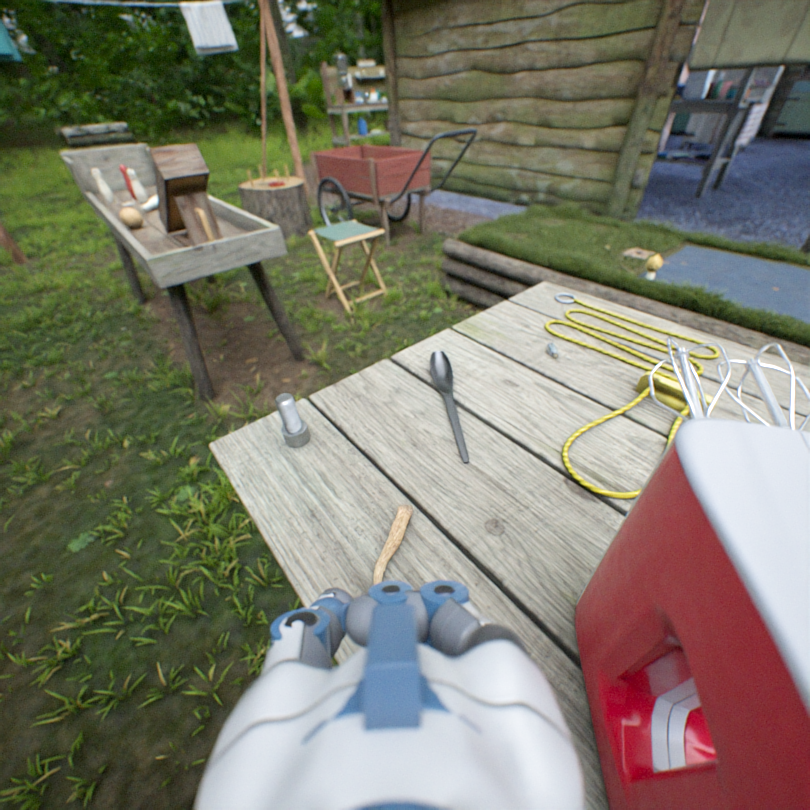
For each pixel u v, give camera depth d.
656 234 2.053
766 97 5.687
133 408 1.675
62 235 3.881
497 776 0.090
